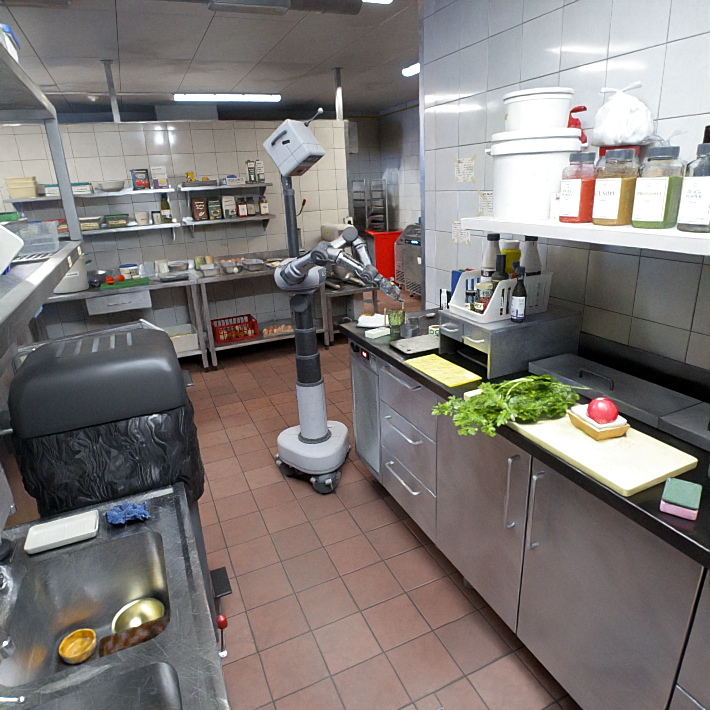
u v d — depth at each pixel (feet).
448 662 5.543
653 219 3.602
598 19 5.044
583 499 3.992
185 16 10.418
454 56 7.255
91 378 4.308
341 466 9.565
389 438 7.402
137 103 20.135
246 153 15.548
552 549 4.454
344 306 18.537
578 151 4.842
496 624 5.991
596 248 5.628
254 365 15.235
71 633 4.042
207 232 15.761
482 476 5.293
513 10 6.058
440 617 6.133
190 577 3.617
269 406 12.364
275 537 7.716
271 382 13.850
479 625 5.988
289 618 6.237
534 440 4.217
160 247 15.315
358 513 8.177
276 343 17.252
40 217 13.770
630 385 4.954
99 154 13.919
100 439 4.443
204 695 2.762
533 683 5.244
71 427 4.308
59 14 9.743
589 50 5.214
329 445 8.658
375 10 10.767
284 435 9.087
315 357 8.344
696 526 3.119
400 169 25.950
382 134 26.997
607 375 5.226
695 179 3.263
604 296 5.652
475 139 7.185
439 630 5.955
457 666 5.491
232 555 7.377
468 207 7.637
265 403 12.532
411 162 24.842
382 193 28.269
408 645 5.781
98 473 4.508
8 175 13.177
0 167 13.051
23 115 4.460
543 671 5.371
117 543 4.097
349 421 11.348
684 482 3.395
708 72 4.196
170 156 14.689
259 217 15.343
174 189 14.998
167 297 15.834
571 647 4.445
